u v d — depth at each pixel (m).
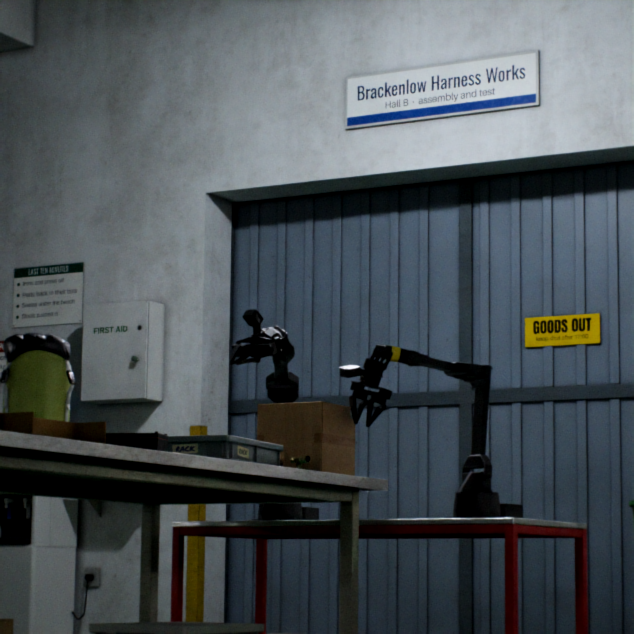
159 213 8.319
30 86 8.799
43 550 8.014
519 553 7.520
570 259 7.602
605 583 7.332
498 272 7.756
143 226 8.353
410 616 7.732
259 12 8.204
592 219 7.579
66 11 8.754
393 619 7.758
